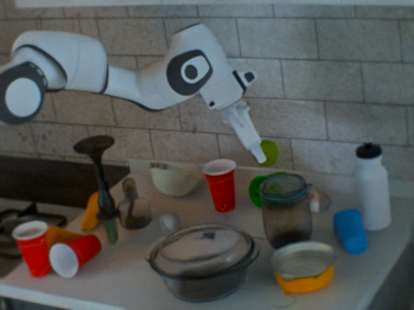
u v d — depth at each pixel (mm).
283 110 2351
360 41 2178
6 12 2641
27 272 2230
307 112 2321
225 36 2343
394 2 1758
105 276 2162
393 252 2072
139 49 2479
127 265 2193
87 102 2634
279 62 2302
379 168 2124
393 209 2240
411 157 2236
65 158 2757
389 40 2143
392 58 2158
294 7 2223
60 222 2501
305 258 2064
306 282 1952
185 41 2057
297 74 2292
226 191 2332
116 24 2481
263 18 2273
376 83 2202
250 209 2354
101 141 2204
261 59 2322
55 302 2127
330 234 2181
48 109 2712
